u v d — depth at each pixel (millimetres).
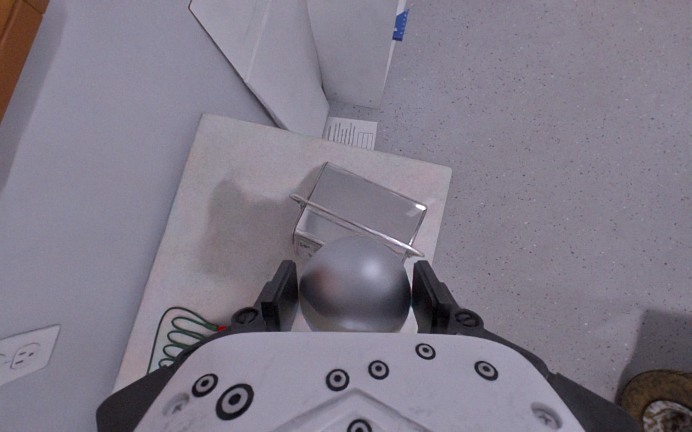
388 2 746
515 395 59
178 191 562
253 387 61
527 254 1218
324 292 127
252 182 556
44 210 362
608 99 1279
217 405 57
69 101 359
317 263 139
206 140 572
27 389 396
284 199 548
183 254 546
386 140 1314
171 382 65
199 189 560
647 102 1268
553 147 1267
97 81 387
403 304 133
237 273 536
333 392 59
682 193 1213
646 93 1273
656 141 1245
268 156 560
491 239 1234
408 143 1306
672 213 1206
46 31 319
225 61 658
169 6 471
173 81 519
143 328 533
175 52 507
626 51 1301
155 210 555
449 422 53
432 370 64
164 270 544
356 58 1005
